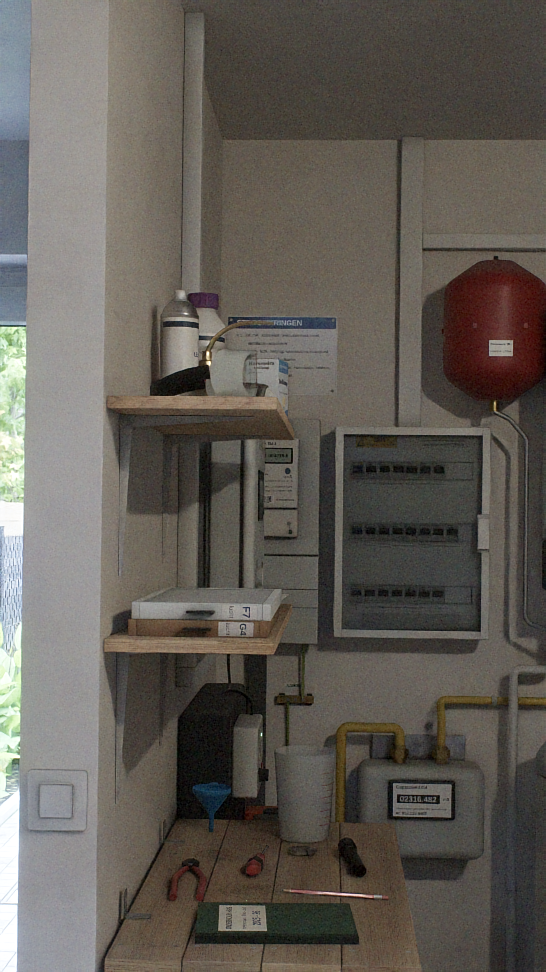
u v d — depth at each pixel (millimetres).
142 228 2282
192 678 2827
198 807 2865
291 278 3815
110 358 1976
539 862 3401
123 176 2075
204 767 2865
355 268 3806
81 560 1918
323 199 3814
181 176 2837
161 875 2356
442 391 3790
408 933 2048
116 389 2033
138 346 2253
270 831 2691
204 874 2328
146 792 2414
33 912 1913
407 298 3758
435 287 3795
